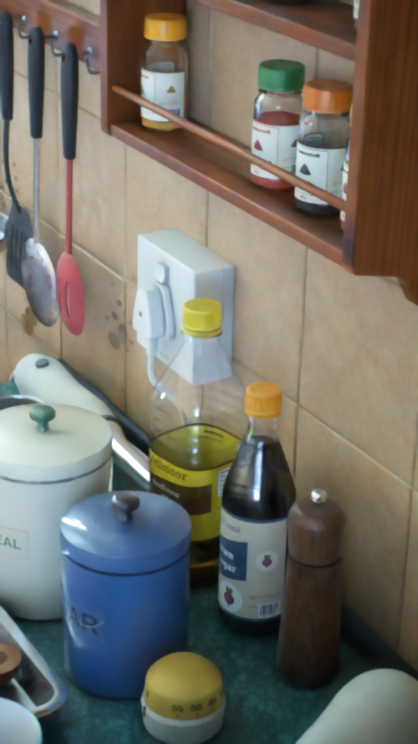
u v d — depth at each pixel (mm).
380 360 1253
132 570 1217
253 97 1348
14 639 1306
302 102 1177
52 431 1355
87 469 1326
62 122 1592
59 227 1791
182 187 1499
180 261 1439
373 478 1297
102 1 1382
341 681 1304
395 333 1226
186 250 1466
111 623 1239
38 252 1859
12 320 1983
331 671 1293
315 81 1179
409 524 1265
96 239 1702
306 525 1232
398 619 1306
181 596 1261
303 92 1173
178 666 1222
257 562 1323
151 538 1233
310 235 1158
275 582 1337
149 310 1457
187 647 1302
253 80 1343
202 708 1209
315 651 1277
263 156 1241
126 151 1595
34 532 1333
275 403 1282
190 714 1207
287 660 1290
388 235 1116
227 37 1368
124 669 1257
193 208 1487
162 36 1366
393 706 1159
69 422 1372
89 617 1244
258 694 1284
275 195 1242
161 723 1213
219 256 1454
